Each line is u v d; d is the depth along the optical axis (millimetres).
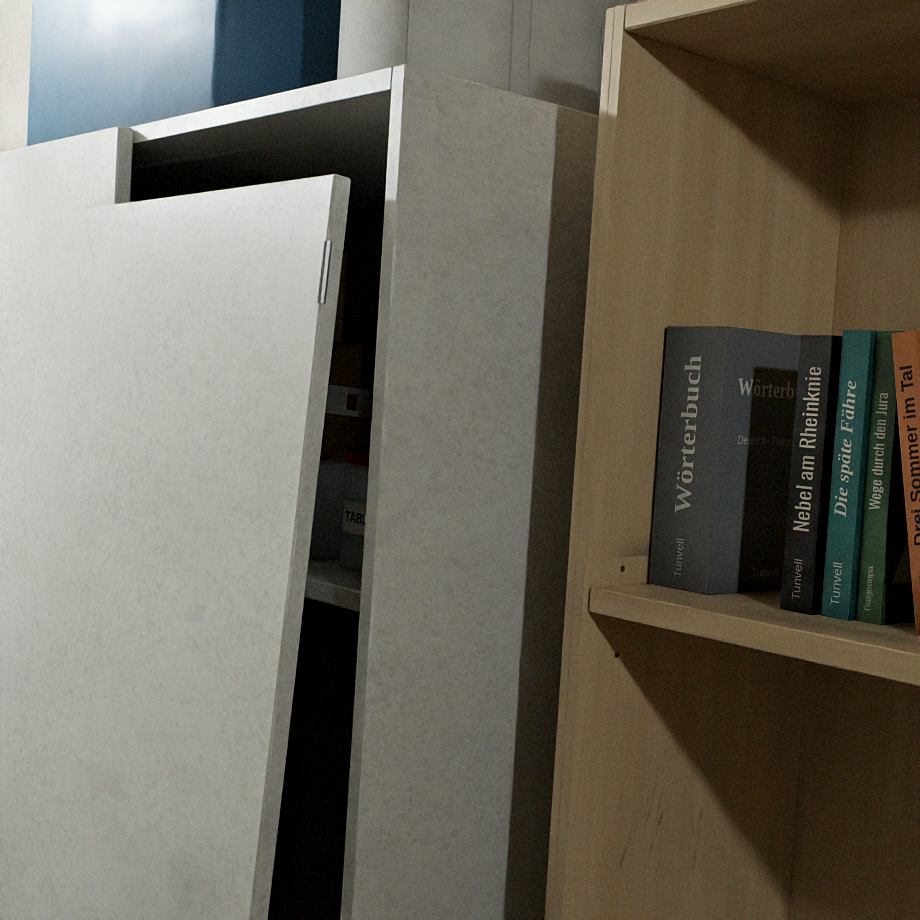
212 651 1019
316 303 953
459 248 985
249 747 971
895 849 1083
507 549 1041
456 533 1006
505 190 1010
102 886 1116
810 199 1100
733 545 973
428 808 1009
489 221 1002
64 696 1197
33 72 1494
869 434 876
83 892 1139
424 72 951
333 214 950
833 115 1111
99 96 1384
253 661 976
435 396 982
